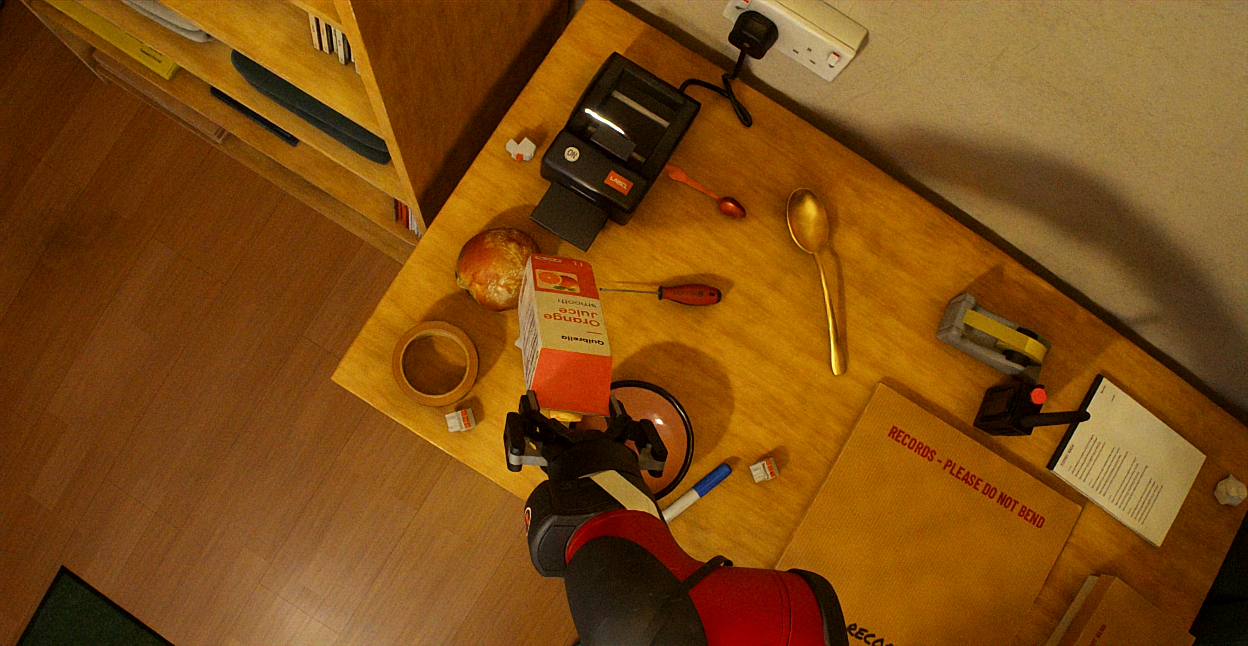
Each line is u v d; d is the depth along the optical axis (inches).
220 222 86.98
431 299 52.49
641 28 54.95
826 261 54.47
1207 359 53.73
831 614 30.73
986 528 53.18
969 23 40.25
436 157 51.16
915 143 52.39
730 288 53.87
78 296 85.20
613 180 50.45
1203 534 54.86
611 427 38.13
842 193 54.95
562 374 40.04
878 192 55.14
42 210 85.65
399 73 37.36
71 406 84.18
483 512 86.42
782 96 56.29
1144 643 50.86
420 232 62.01
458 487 86.45
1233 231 41.47
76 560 82.84
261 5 43.73
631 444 51.68
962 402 54.34
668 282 53.62
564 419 40.88
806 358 53.84
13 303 84.58
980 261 55.26
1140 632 50.90
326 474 85.60
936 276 54.94
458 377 52.21
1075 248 52.11
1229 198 39.59
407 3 33.45
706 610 29.31
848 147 57.39
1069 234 51.17
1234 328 48.79
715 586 29.90
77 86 87.04
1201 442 55.42
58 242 85.50
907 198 55.25
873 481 52.91
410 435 86.56
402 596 85.09
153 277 85.97
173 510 84.10
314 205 83.91
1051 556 53.34
